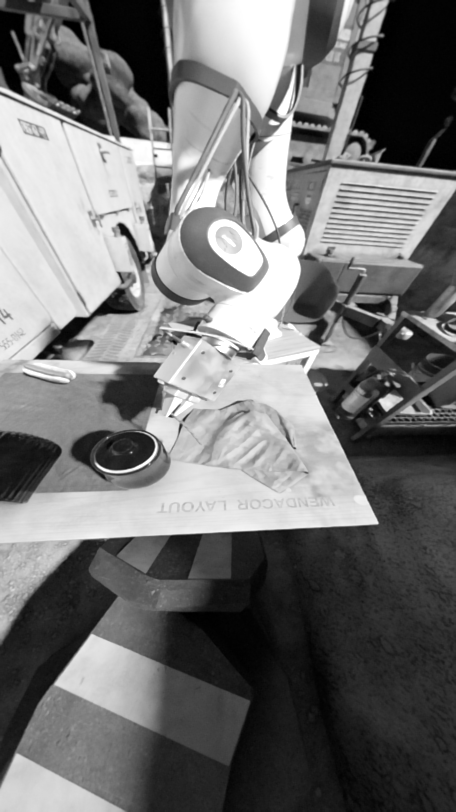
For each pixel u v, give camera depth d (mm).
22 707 571
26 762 424
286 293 313
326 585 782
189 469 394
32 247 1015
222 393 546
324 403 1630
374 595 681
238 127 251
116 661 520
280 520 343
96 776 419
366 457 1241
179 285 306
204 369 314
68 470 377
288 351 774
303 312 1830
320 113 3224
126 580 523
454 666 522
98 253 1528
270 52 207
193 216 229
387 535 720
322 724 637
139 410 487
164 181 5091
